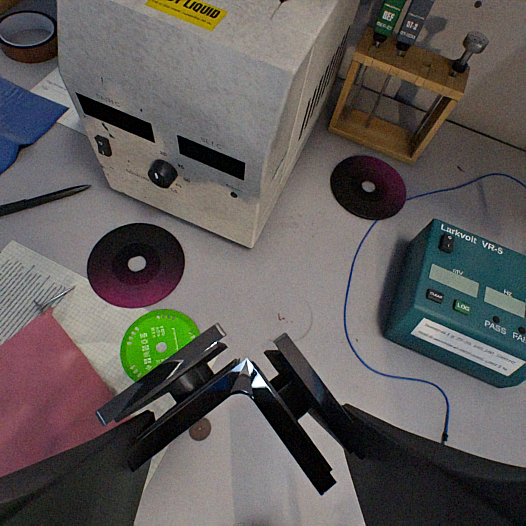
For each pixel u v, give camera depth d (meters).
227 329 0.445
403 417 0.427
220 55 0.289
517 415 0.445
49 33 0.618
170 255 0.473
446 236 0.444
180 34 0.289
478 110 0.634
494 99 0.609
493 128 0.650
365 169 0.572
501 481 0.054
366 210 0.539
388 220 0.543
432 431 0.425
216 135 0.323
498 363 0.417
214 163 0.356
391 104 0.649
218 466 0.384
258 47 0.289
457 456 0.076
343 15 0.395
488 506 0.056
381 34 0.471
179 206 0.459
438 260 0.435
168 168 0.384
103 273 0.452
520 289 0.432
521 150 0.664
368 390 0.435
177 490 0.371
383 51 0.483
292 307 0.467
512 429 0.437
